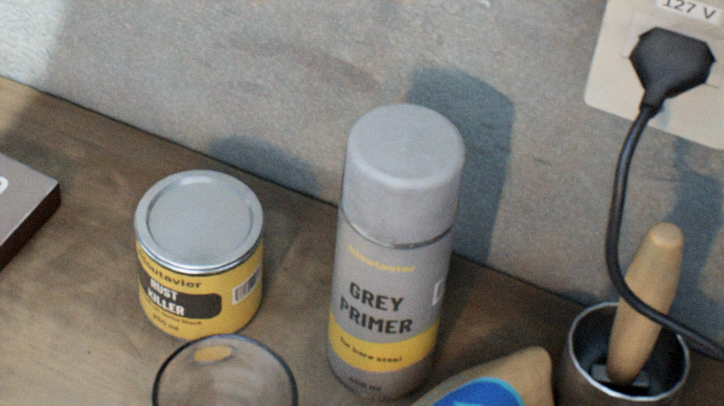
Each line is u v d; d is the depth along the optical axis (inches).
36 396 35.54
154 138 41.49
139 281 36.76
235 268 34.83
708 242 34.18
